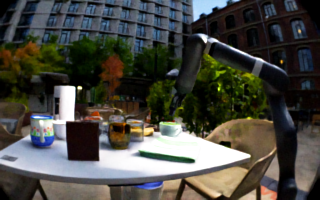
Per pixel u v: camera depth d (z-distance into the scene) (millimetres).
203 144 654
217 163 421
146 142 665
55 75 8261
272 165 1913
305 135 3685
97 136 401
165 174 354
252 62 443
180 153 498
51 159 345
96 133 400
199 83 1990
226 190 722
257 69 434
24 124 3546
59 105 725
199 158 472
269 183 1326
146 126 960
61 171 293
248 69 454
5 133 672
